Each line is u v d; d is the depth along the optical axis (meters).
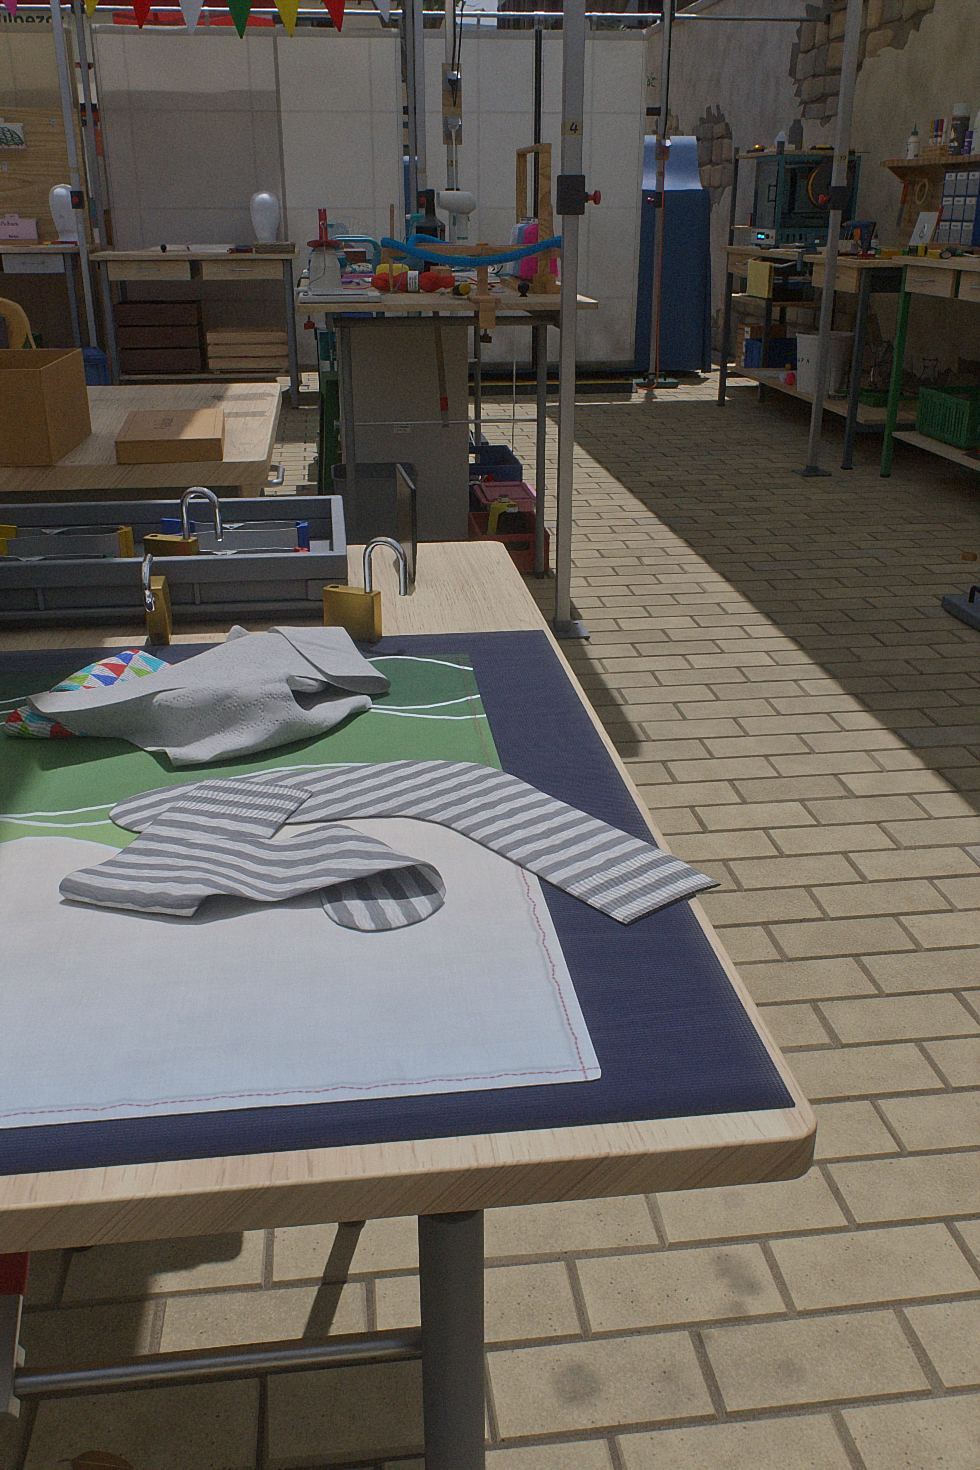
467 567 1.064
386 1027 0.467
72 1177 0.398
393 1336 0.530
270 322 7.110
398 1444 1.097
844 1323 1.216
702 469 5.118
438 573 1.047
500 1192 0.407
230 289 7.018
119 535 1.015
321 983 0.494
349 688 0.774
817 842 2.131
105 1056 0.451
